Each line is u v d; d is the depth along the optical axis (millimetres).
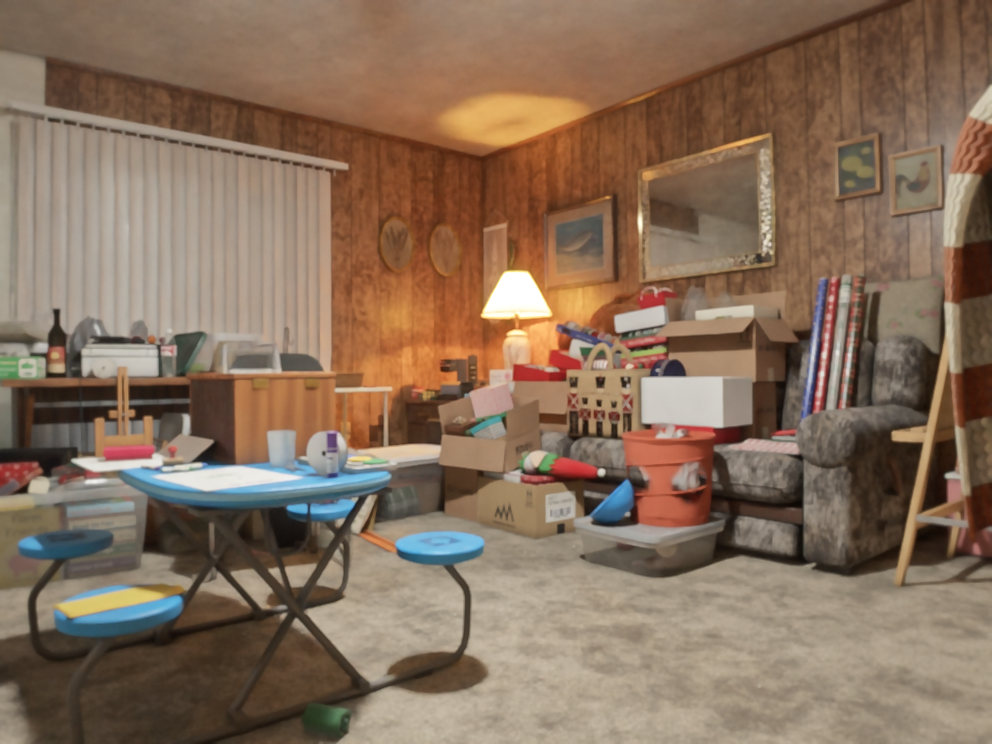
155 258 3884
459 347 5348
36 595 1710
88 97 3747
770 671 1666
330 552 1571
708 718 1443
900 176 3124
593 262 4588
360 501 1621
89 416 3233
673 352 3381
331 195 4677
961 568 2485
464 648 1750
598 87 4147
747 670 1676
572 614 2098
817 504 2477
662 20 3343
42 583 1718
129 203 3798
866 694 1527
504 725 1429
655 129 4204
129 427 3793
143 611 1201
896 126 3145
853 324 2992
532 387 3872
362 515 3196
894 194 3138
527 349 4659
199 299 4036
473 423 3513
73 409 3191
